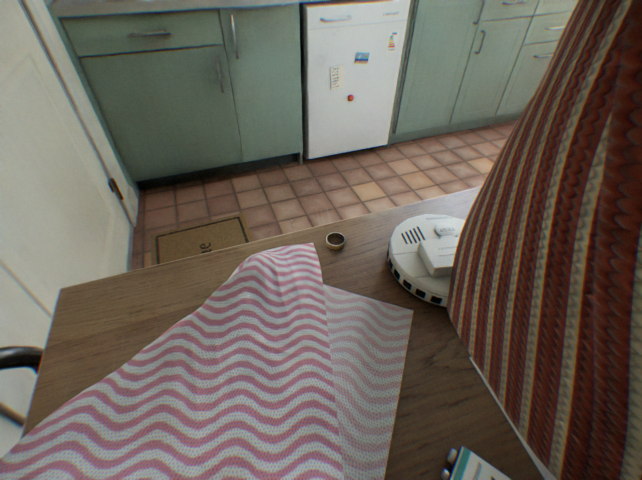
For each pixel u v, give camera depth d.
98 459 0.219
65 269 0.909
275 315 0.305
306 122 1.943
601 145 0.089
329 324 0.303
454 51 1.963
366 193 1.898
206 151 1.839
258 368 0.271
